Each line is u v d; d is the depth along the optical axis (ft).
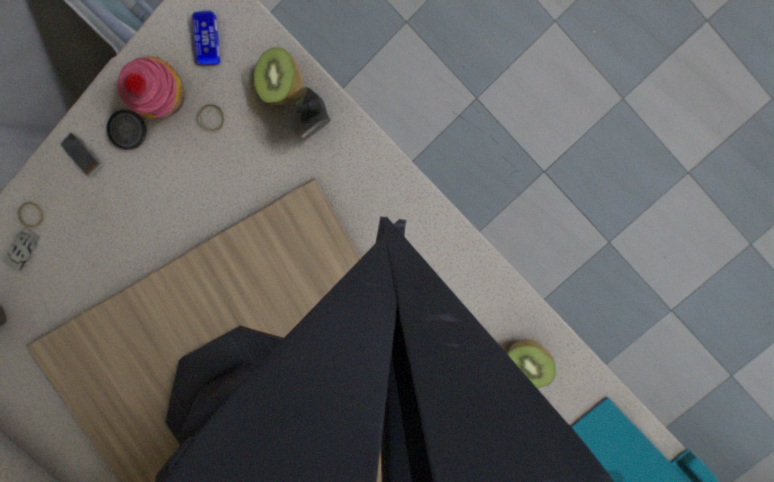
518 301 1.799
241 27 1.666
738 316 4.788
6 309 1.880
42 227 1.817
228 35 1.672
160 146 1.748
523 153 4.595
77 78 3.278
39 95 3.109
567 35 4.401
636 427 1.853
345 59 4.504
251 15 1.658
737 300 4.761
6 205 1.807
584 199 4.646
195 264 1.776
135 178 1.772
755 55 4.366
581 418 1.859
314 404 0.167
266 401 0.165
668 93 4.450
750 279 4.721
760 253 4.673
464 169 4.640
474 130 4.574
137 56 1.696
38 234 1.822
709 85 4.425
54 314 1.876
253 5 1.652
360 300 0.224
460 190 4.676
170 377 1.858
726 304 4.772
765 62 4.373
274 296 1.786
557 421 0.170
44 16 2.651
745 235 4.649
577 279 4.784
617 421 1.849
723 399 4.944
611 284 4.780
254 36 1.670
